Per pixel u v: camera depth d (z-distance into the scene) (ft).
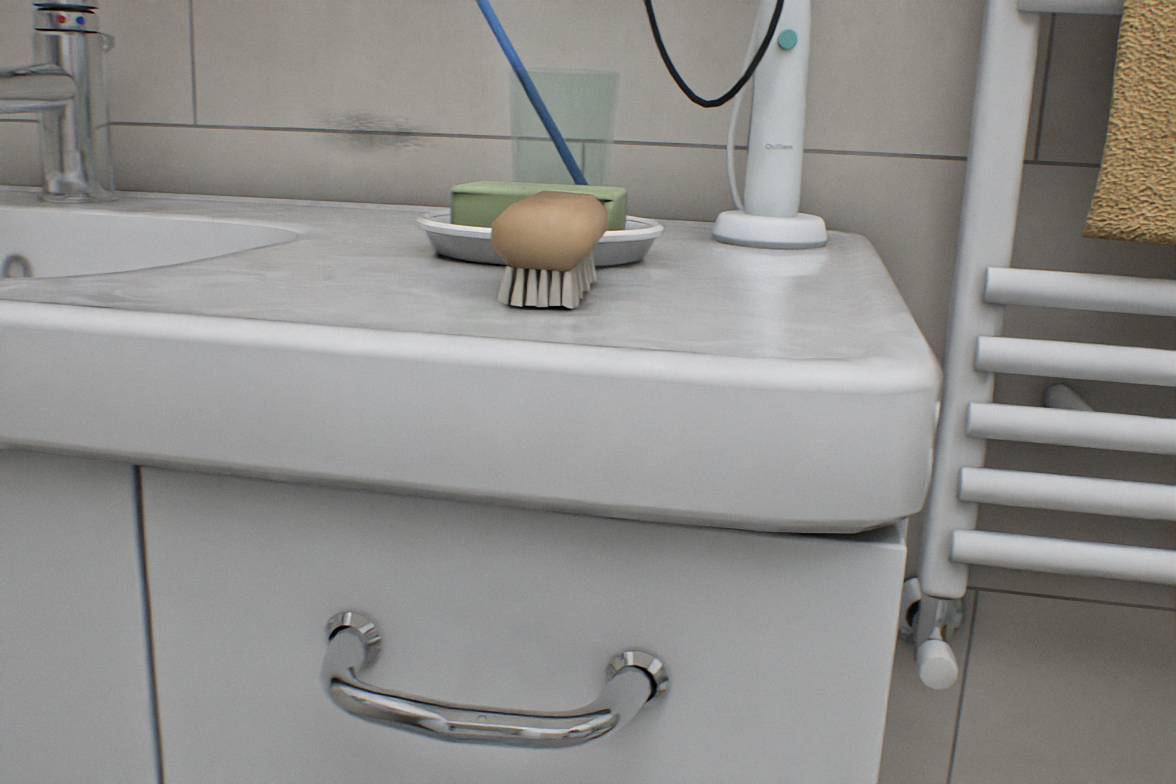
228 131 2.590
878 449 0.956
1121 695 2.464
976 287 2.086
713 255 1.836
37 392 1.093
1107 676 2.461
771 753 1.090
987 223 2.054
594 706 1.008
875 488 0.965
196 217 2.166
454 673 1.145
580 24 2.362
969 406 2.132
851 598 1.034
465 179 2.498
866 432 0.952
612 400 0.969
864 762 1.072
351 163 2.545
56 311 1.084
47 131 2.339
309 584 1.156
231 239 2.126
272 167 2.588
